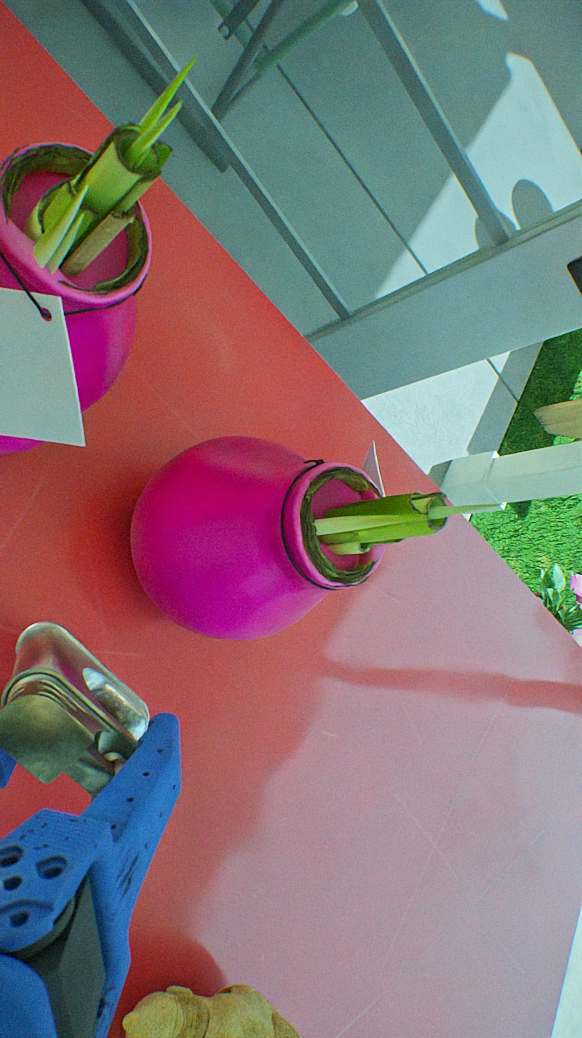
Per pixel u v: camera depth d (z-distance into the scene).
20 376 0.188
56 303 0.171
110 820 0.155
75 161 0.174
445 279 0.487
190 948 0.290
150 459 0.300
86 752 0.180
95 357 0.207
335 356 0.605
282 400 0.350
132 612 0.288
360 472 0.230
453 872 0.398
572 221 0.410
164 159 0.154
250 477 0.233
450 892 0.395
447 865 0.395
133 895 0.153
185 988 0.269
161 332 0.309
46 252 0.160
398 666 0.386
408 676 0.390
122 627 0.284
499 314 0.485
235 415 0.331
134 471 0.294
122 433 0.292
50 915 0.118
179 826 0.292
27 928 0.116
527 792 0.451
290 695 0.336
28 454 0.267
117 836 0.150
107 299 0.177
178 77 0.145
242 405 0.334
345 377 0.619
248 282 0.344
